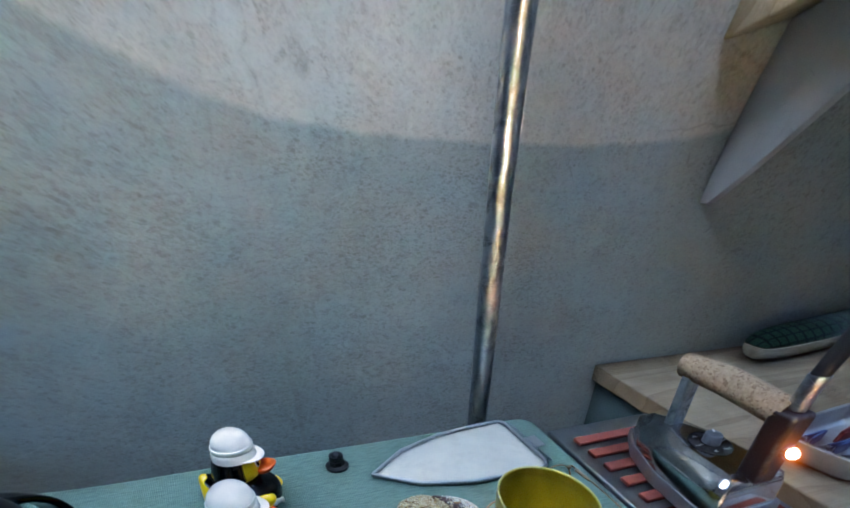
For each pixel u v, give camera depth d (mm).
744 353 978
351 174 580
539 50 595
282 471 548
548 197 691
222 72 507
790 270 981
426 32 546
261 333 651
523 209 687
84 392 615
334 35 521
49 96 494
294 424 755
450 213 651
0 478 650
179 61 499
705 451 536
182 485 517
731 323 1008
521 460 591
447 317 744
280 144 541
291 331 665
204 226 557
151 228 544
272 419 735
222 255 579
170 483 519
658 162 729
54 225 528
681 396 565
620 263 808
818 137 829
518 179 659
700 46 676
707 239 850
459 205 649
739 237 877
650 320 914
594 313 852
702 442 551
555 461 597
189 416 683
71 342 581
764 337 938
